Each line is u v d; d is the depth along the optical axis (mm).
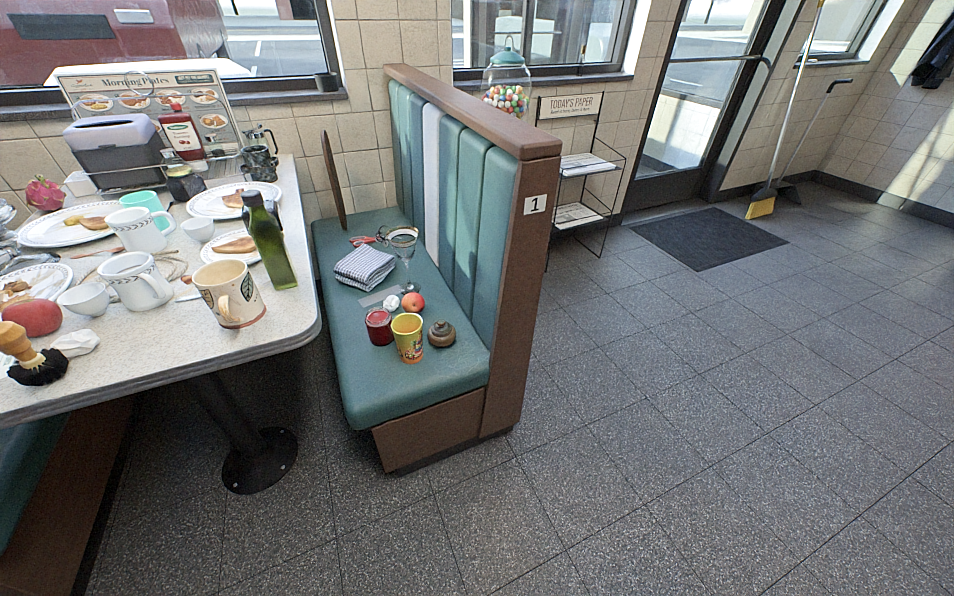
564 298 1962
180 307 738
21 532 811
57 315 670
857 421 1407
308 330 700
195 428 1336
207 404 989
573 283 2069
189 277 803
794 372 1591
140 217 842
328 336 1711
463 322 1137
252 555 1035
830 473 1248
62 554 891
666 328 1794
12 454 796
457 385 995
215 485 1182
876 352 1692
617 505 1156
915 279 2159
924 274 2202
